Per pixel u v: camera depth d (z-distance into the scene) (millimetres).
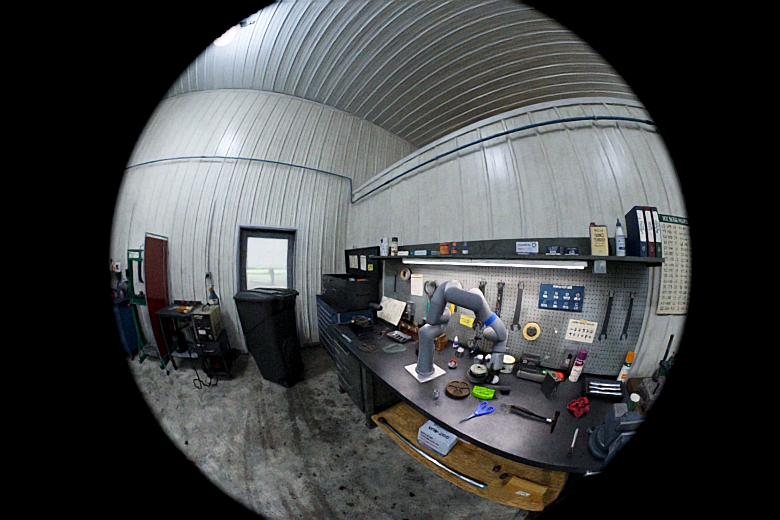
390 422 1049
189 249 1242
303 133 2310
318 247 2748
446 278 1395
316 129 2458
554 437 231
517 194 977
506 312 997
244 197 1837
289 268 2554
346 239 3092
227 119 1216
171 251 975
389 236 2098
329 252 2884
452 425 480
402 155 3905
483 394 632
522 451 245
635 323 273
